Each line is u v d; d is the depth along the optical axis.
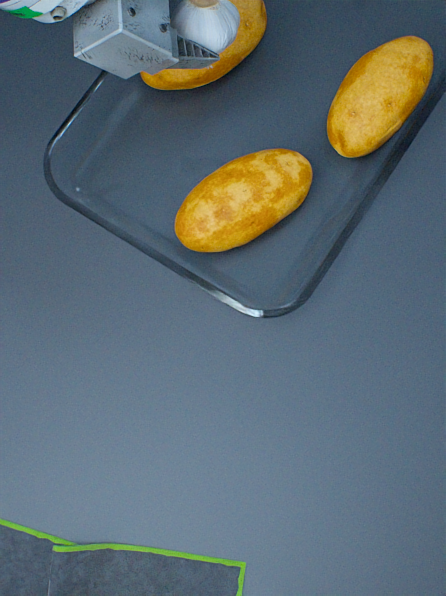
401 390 0.878
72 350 0.893
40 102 0.956
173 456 0.867
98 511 0.857
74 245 0.918
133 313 0.901
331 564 0.841
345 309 0.898
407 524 0.848
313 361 0.886
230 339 0.893
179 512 0.855
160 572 0.840
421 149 0.935
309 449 0.866
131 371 0.887
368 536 0.847
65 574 0.816
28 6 0.646
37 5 0.645
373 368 0.883
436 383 0.879
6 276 0.912
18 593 0.837
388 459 0.863
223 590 0.836
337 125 0.890
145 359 0.890
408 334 0.891
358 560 0.842
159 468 0.865
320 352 0.888
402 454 0.864
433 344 0.888
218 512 0.854
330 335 0.892
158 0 0.705
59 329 0.898
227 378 0.884
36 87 0.960
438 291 0.900
